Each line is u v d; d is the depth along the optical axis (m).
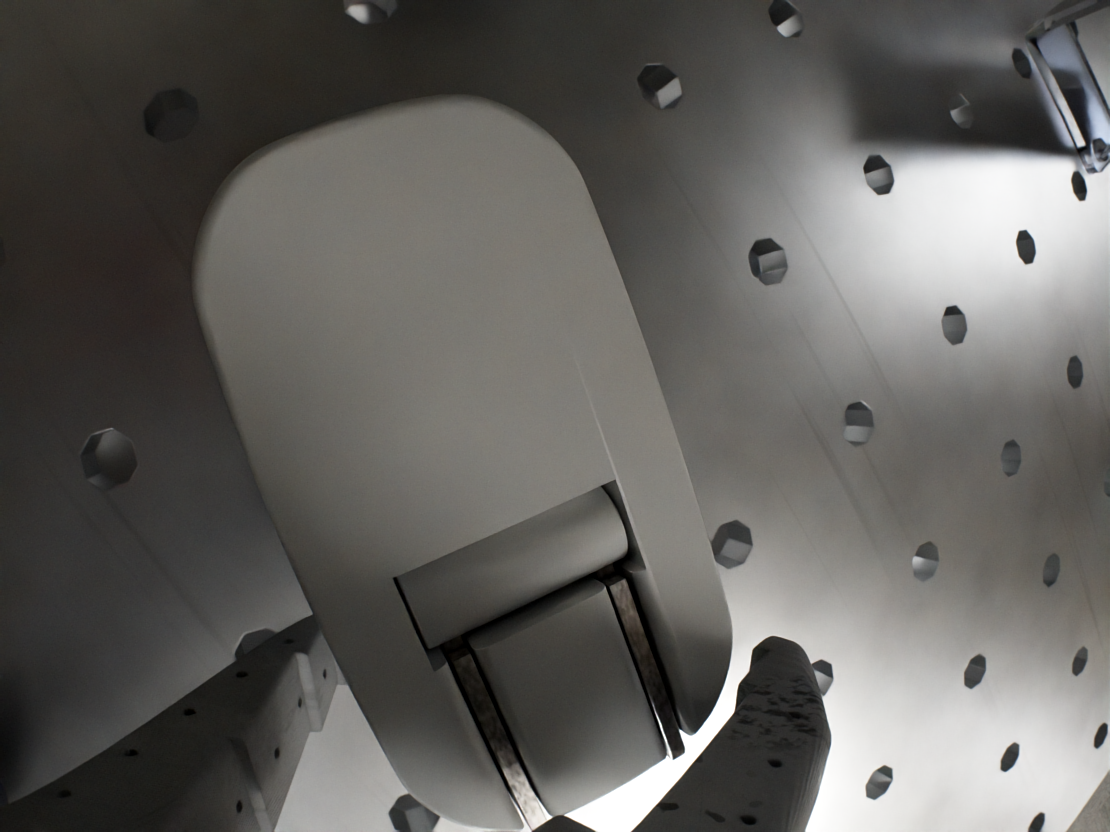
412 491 0.077
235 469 0.145
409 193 0.076
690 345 0.180
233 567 0.145
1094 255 0.243
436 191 0.077
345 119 0.074
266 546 0.147
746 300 0.185
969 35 0.216
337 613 0.075
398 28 0.152
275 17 0.142
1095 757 0.261
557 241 0.082
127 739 0.072
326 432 0.074
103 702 0.135
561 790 0.084
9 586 0.127
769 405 0.188
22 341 0.127
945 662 0.217
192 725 0.077
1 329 0.126
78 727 0.132
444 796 0.079
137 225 0.135
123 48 0.131
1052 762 0.247
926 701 0.215
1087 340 0.241
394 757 0.077
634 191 0.173
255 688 0.086
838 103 0.195
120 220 0.134
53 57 0.125
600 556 0.087
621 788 0.178
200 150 0.139
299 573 0.073
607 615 0.085
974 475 0.218
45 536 0.130
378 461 0.076
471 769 0.080
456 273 0.078
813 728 0.080
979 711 0.226
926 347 0.208
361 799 0.155
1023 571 0.230
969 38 0.216
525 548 0.083
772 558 0.190
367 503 0.076
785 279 0.189
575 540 0.085
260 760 0.079
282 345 0.072
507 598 0.083
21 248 0.126
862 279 0.198
